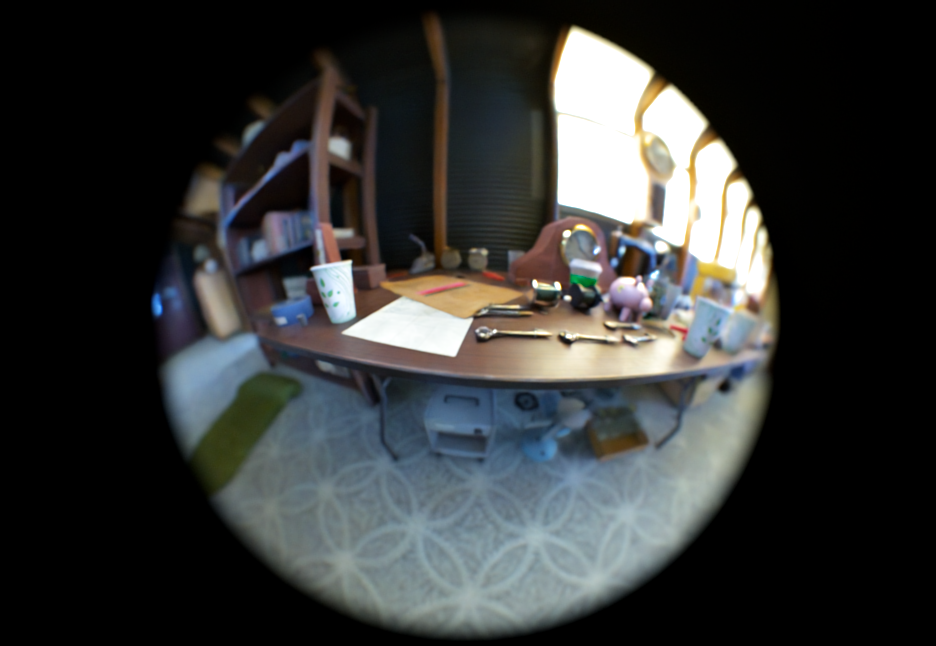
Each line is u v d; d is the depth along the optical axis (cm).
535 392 102.0
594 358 18.5
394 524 36.0
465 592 15.8
